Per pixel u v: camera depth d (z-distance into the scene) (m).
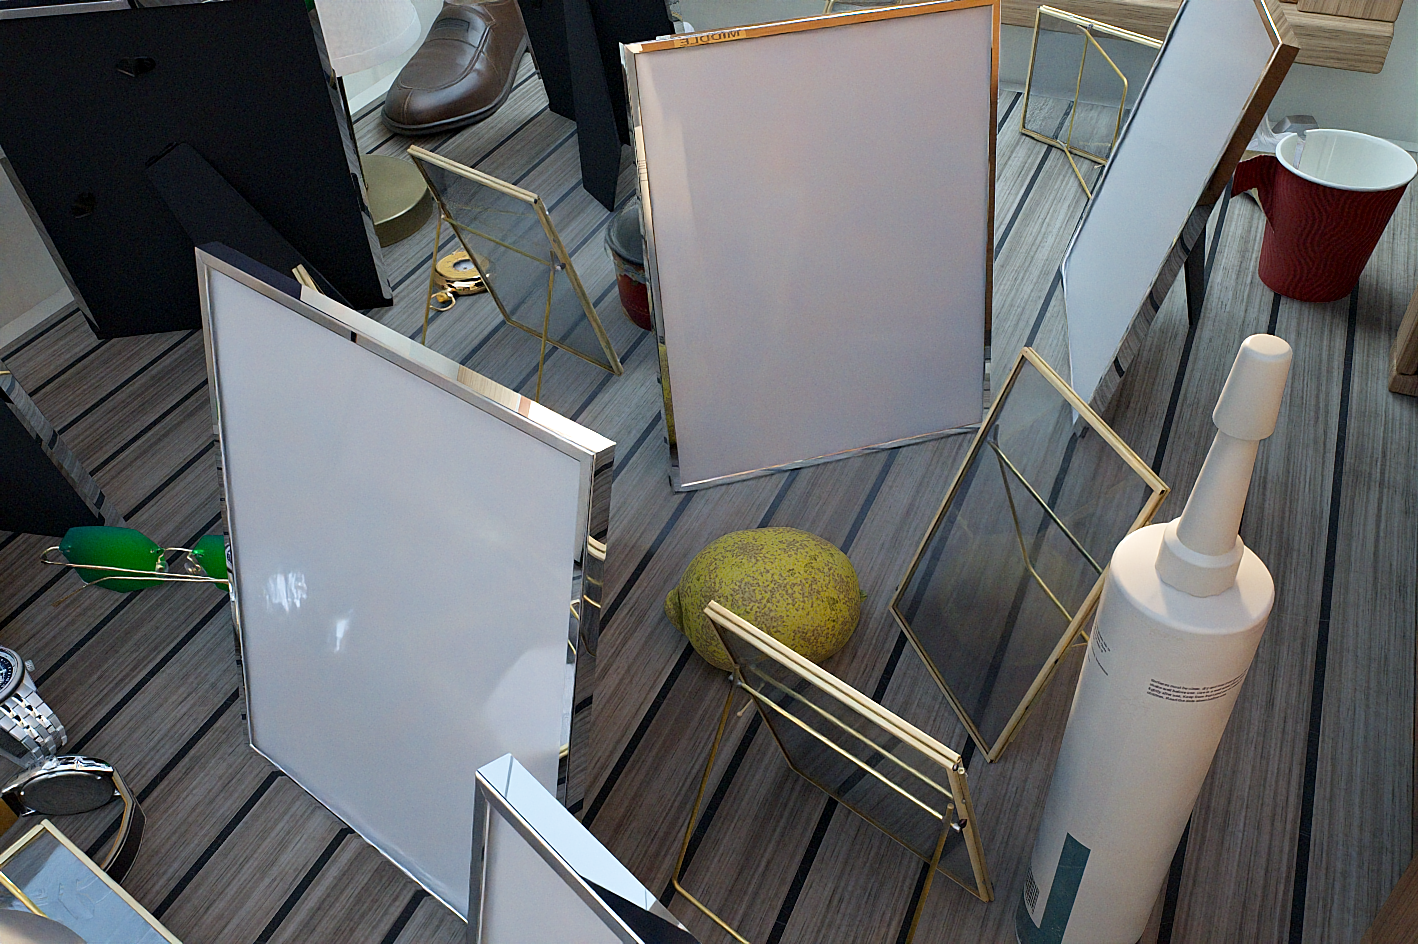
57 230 0.797
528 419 0.387
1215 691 0.381
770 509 0.727
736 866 0.550
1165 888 0.537
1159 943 0.518
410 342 0.423
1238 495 0.351
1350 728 0.599
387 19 0.871
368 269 0.870
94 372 0.848
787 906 0.534
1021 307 0.884
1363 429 0.771
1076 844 0.449
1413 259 0.921
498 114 1.147
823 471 0.752
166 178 0.771
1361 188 0.808
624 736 0.605
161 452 0.780
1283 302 0.881
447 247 0.965
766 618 0.586
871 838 0.559
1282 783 0.576
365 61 0.864
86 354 0.864
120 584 0.684
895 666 0.635
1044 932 0.492
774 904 0.535
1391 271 0.909
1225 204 0.990
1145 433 0.773
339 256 0.856
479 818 0.292
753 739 0.602
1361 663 0.630
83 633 0.664
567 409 0.805
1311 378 0.813
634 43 0.616
